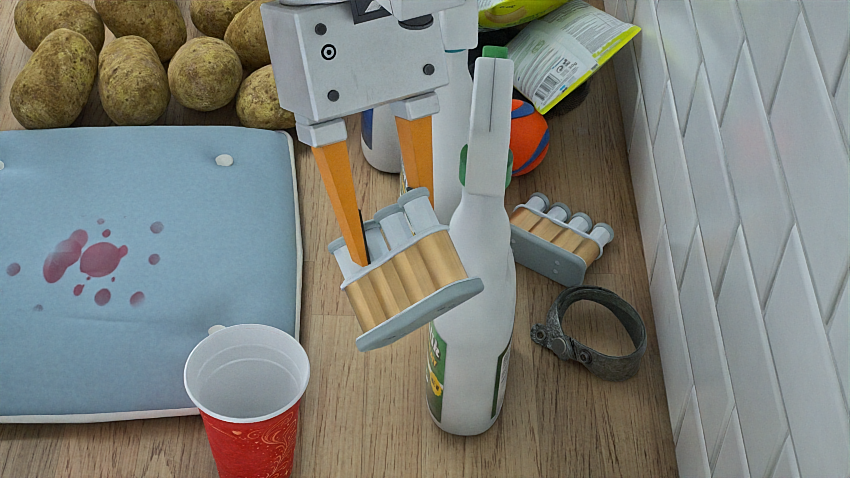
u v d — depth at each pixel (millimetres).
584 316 1064
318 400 999
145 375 969
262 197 1094
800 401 685
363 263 753
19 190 1080
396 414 993
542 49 1173
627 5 1202
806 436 674
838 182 635
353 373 1017
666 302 1012
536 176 1172
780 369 720
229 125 1203
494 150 808
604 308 1071
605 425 993
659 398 1011
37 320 990
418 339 1042
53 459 955
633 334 1047
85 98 1170
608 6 1308
